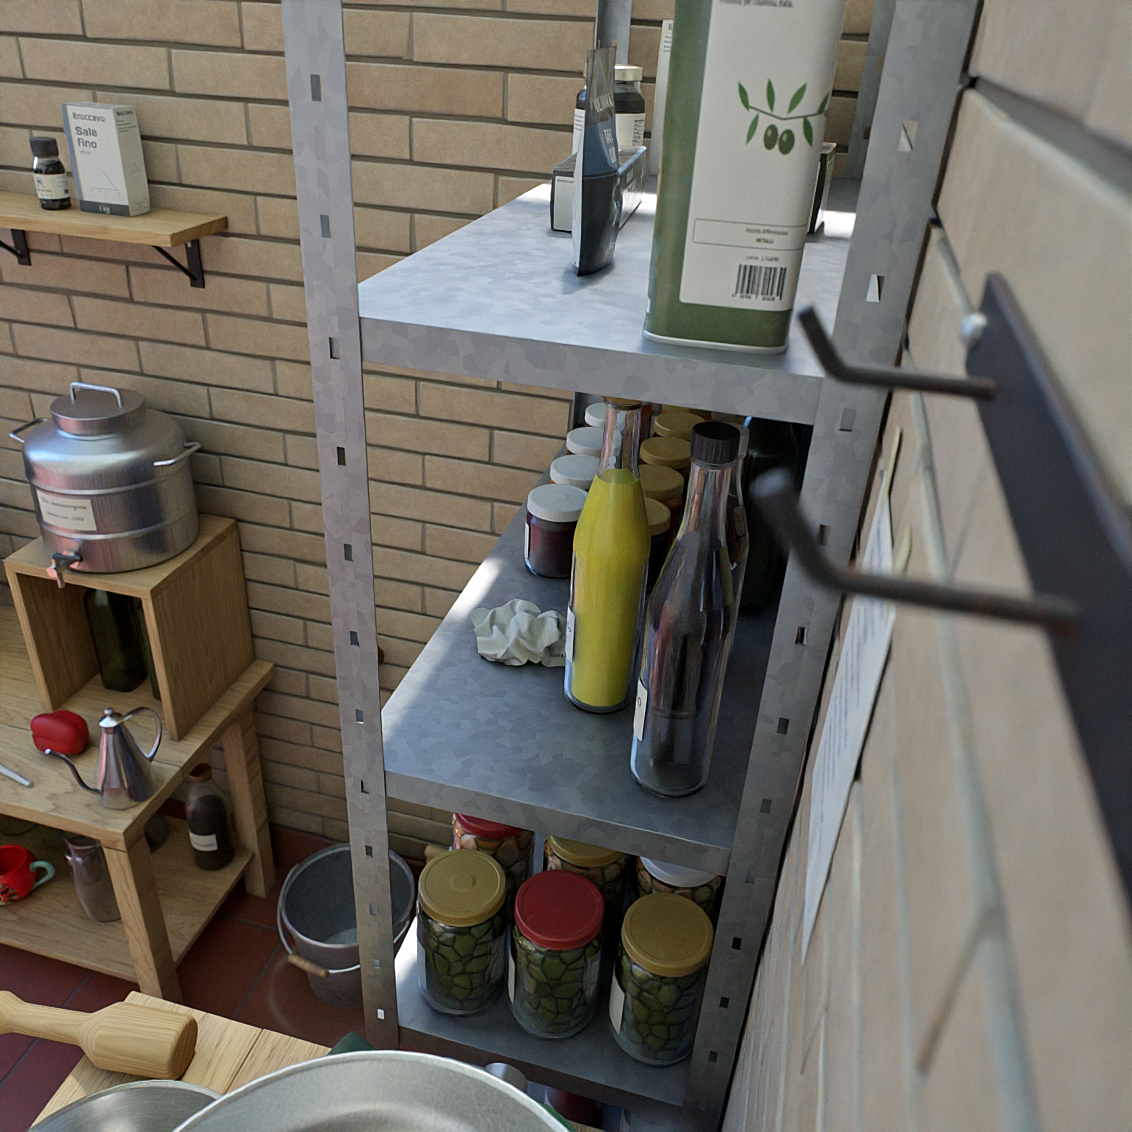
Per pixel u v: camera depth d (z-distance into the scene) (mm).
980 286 329
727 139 534
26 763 1665
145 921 1722
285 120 1420
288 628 1898
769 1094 548
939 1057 210
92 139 1419
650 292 591
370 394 1601
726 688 924
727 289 573
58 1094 900
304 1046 952
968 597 162
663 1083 938
